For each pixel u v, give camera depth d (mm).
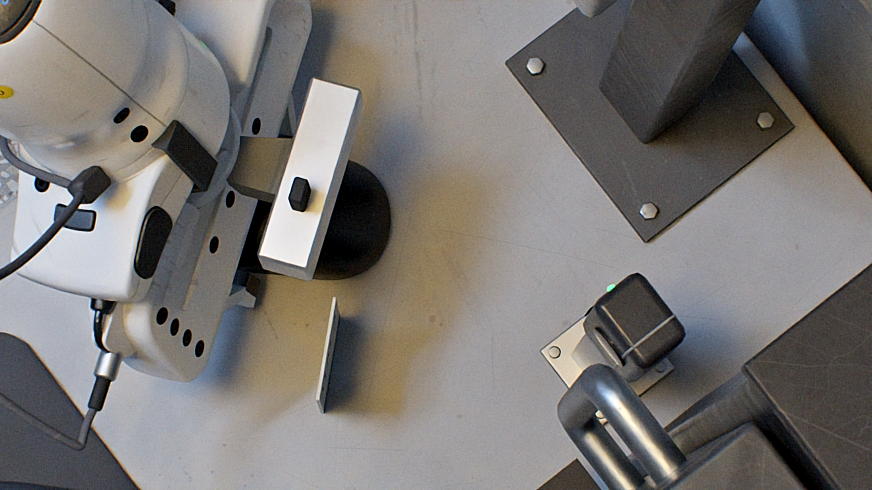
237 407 1220
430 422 1220
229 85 1119
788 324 1230
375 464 1216
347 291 1229
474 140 1242
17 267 944
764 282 1233
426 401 1221
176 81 1030
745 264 1234
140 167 1040
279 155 1107
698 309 1230
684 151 1238
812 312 698
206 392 1221
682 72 1071
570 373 1221
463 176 1239
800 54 1303
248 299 1203
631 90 1176
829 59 1264
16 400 1215
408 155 1241
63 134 993
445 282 1231
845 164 1243
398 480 1215
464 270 1232
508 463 1217
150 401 1220
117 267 1046
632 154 1237
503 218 1236
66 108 976
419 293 1230
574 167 1241
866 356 696
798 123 1246
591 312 1073
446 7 1253
